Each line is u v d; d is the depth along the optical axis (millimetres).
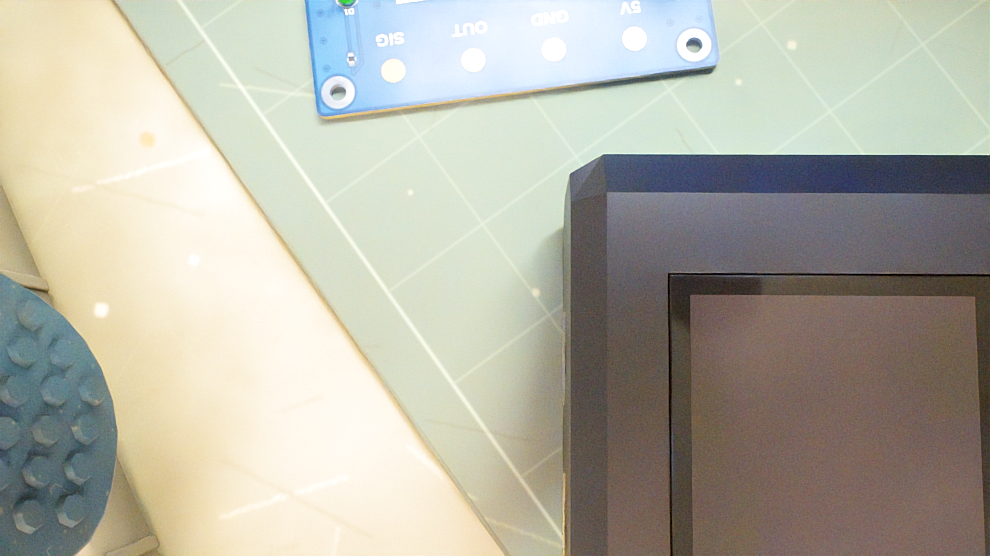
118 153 186
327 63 182
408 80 181
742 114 181
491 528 176
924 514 137
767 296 141
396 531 178
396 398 179
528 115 182
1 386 92
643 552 138
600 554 138
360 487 179
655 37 180
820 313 141
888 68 181
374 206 181
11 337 95
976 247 141
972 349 139
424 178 182
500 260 180
